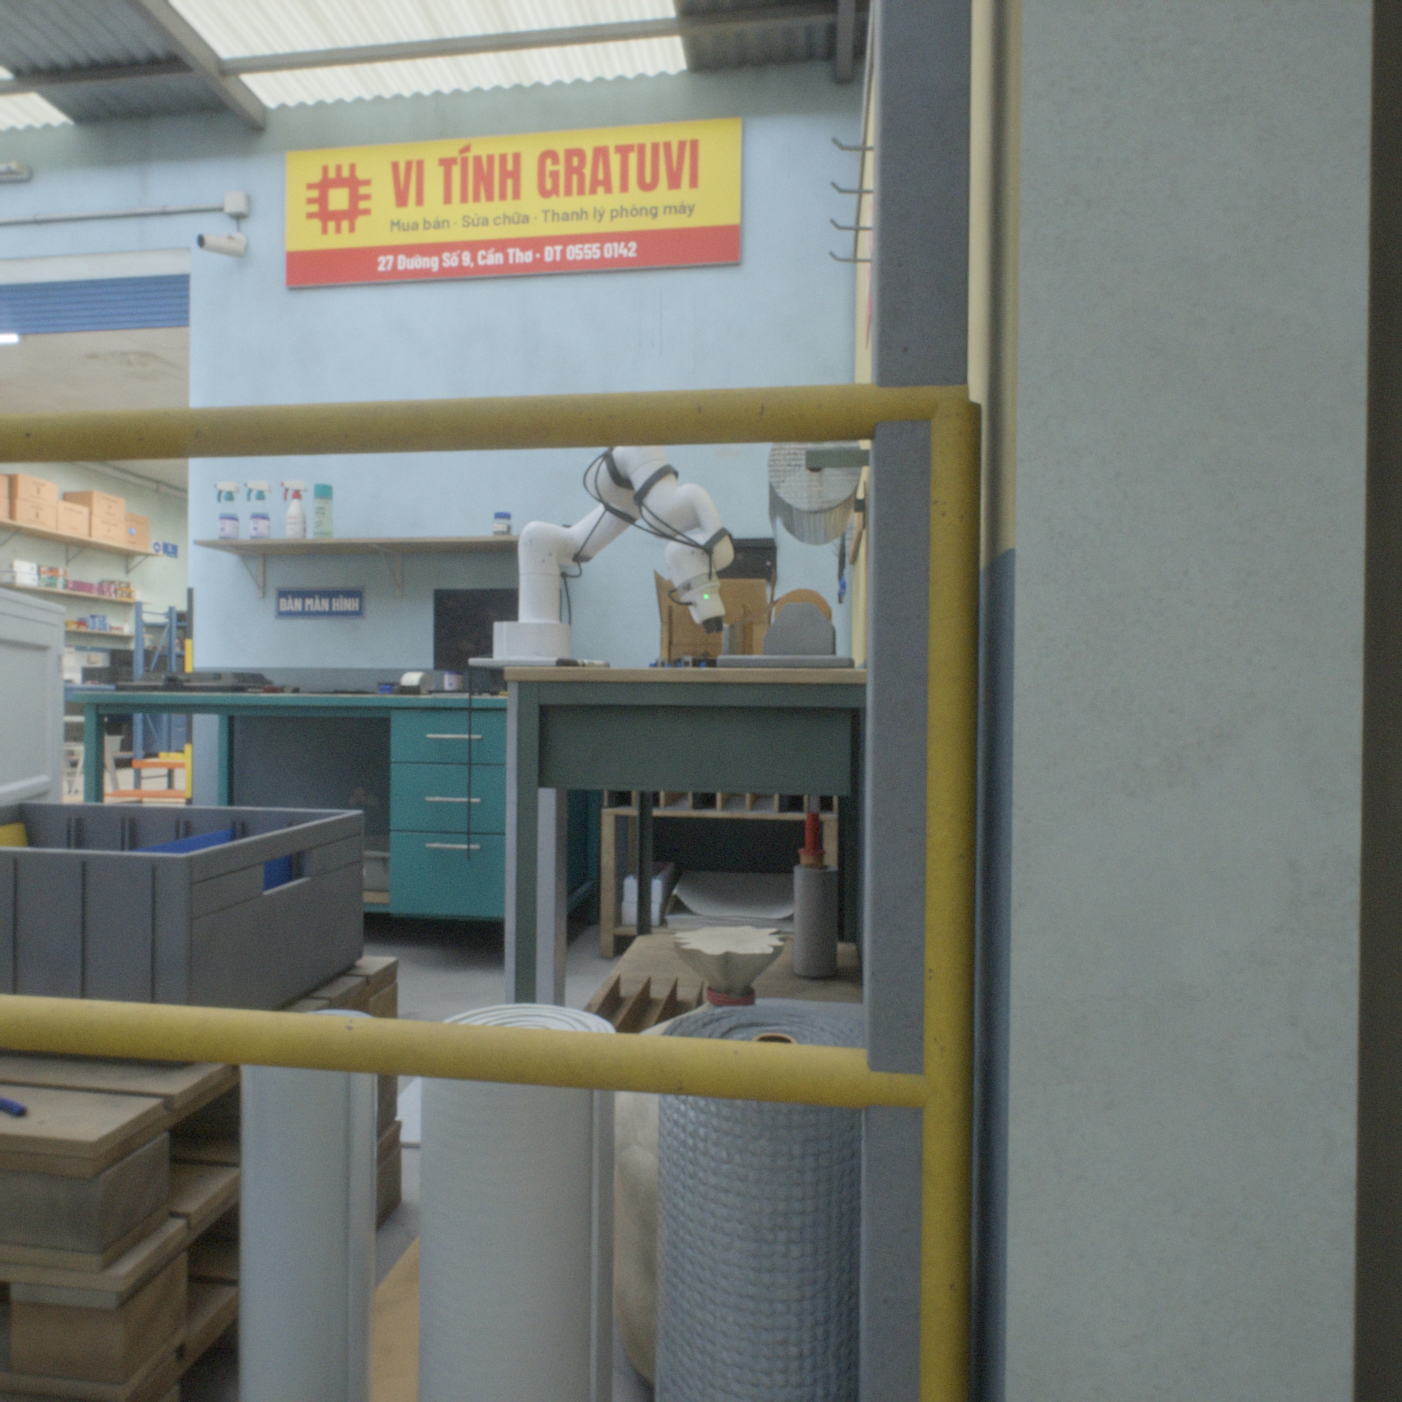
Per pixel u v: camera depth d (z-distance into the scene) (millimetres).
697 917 2755
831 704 1345
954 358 582
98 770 2731
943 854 579
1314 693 526
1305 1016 527
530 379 3235
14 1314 864
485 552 3260
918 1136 586
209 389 3404
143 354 6383
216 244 3240
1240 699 531
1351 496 523
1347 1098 524
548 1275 739
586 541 1830
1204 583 534
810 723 1377
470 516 3267
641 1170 996
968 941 582
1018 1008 549
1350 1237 524
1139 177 538
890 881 588
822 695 1347
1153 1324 539
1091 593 542
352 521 3328
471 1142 730
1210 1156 534
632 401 608
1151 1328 539
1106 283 541
